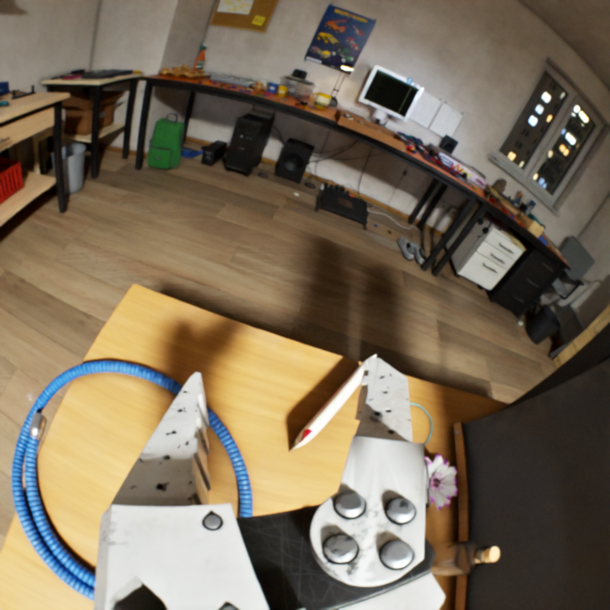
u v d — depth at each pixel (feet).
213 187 6.442
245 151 6.527
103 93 4.895
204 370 1.015
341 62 6.007
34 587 0.290
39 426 0.592
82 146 4.453
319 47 5.746
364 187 8.628
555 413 0.864
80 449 0.645
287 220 6.467
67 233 4.017
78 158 4.243
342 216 7.509
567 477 0.662
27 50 2.422
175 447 0.225
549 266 6.316
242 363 1.092
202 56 5.752
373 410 0.284
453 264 8.193
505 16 3.857
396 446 0.200
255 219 6.085
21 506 0.402
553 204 7.826
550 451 0.786
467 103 6.140
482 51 4.870
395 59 5.707
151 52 4.444
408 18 4.726
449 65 5.472
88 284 3.617
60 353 2.813
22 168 3.834
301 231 6.356
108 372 0.855
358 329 4.981
